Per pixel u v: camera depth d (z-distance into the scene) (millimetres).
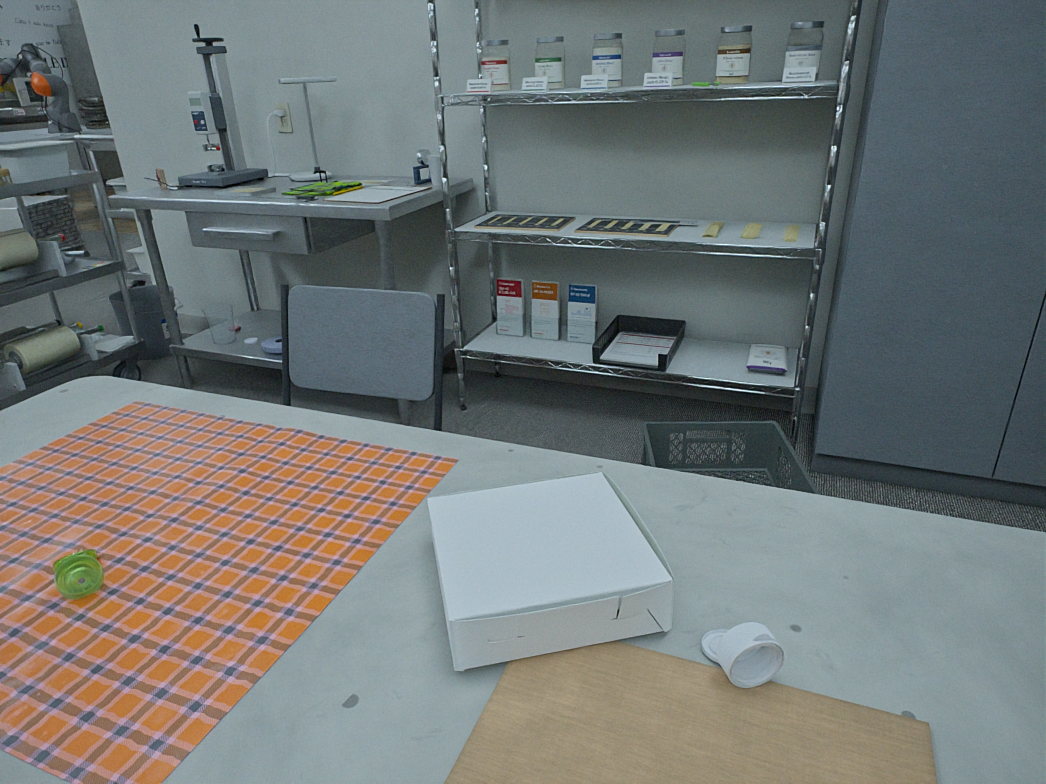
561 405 2648
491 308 2793
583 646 562
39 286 2490
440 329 1308
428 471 825
